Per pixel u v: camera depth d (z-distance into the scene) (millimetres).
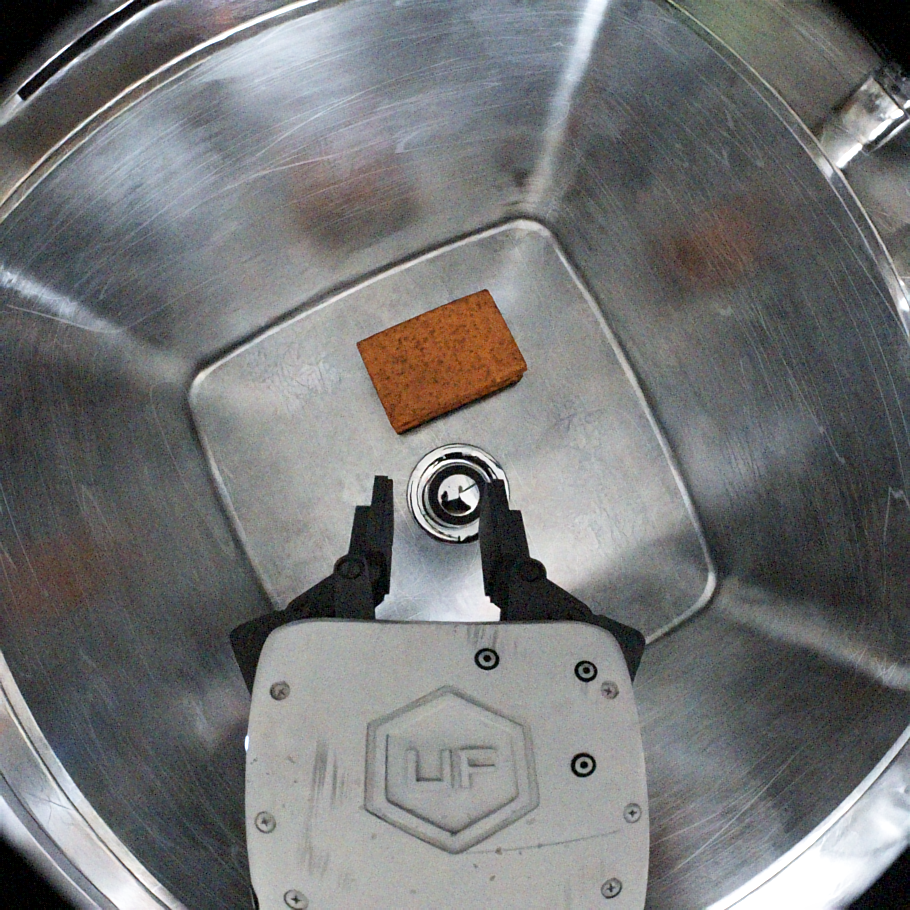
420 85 143
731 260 164
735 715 174
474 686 95
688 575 307
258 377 300
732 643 237
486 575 163
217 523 270
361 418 302
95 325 171
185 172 127
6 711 63
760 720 157
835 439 146
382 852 61
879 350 104
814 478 169
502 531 152
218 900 79
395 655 100
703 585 307
